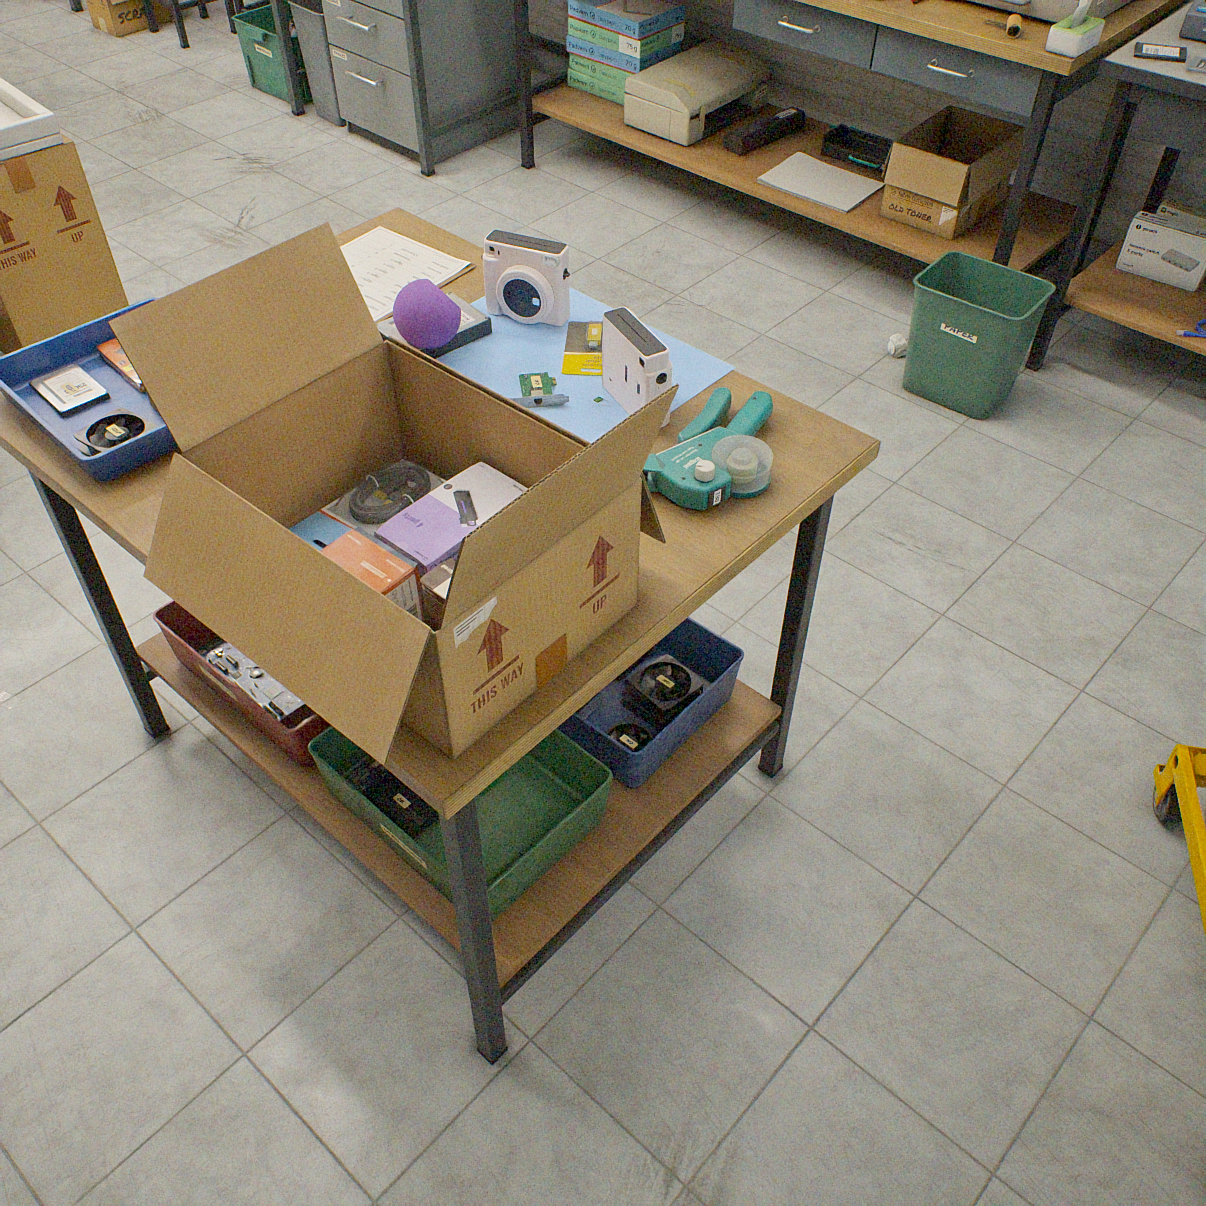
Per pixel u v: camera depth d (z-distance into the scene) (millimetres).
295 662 1140
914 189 3013
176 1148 1623
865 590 2401
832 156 3386
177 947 1835
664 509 1456
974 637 2307
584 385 1646
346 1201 1573
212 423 1246
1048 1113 1656
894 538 2515
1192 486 2637
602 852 1724
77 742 2123
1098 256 3280
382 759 1085
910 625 2330
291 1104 1663
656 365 1499
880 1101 1665
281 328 1291
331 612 1105
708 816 2006
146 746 2116
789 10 2845
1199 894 1770
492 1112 1654
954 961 1817
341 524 1394
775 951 1828
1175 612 2356
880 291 3245
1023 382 2930
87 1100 1670
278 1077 1690
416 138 3716
